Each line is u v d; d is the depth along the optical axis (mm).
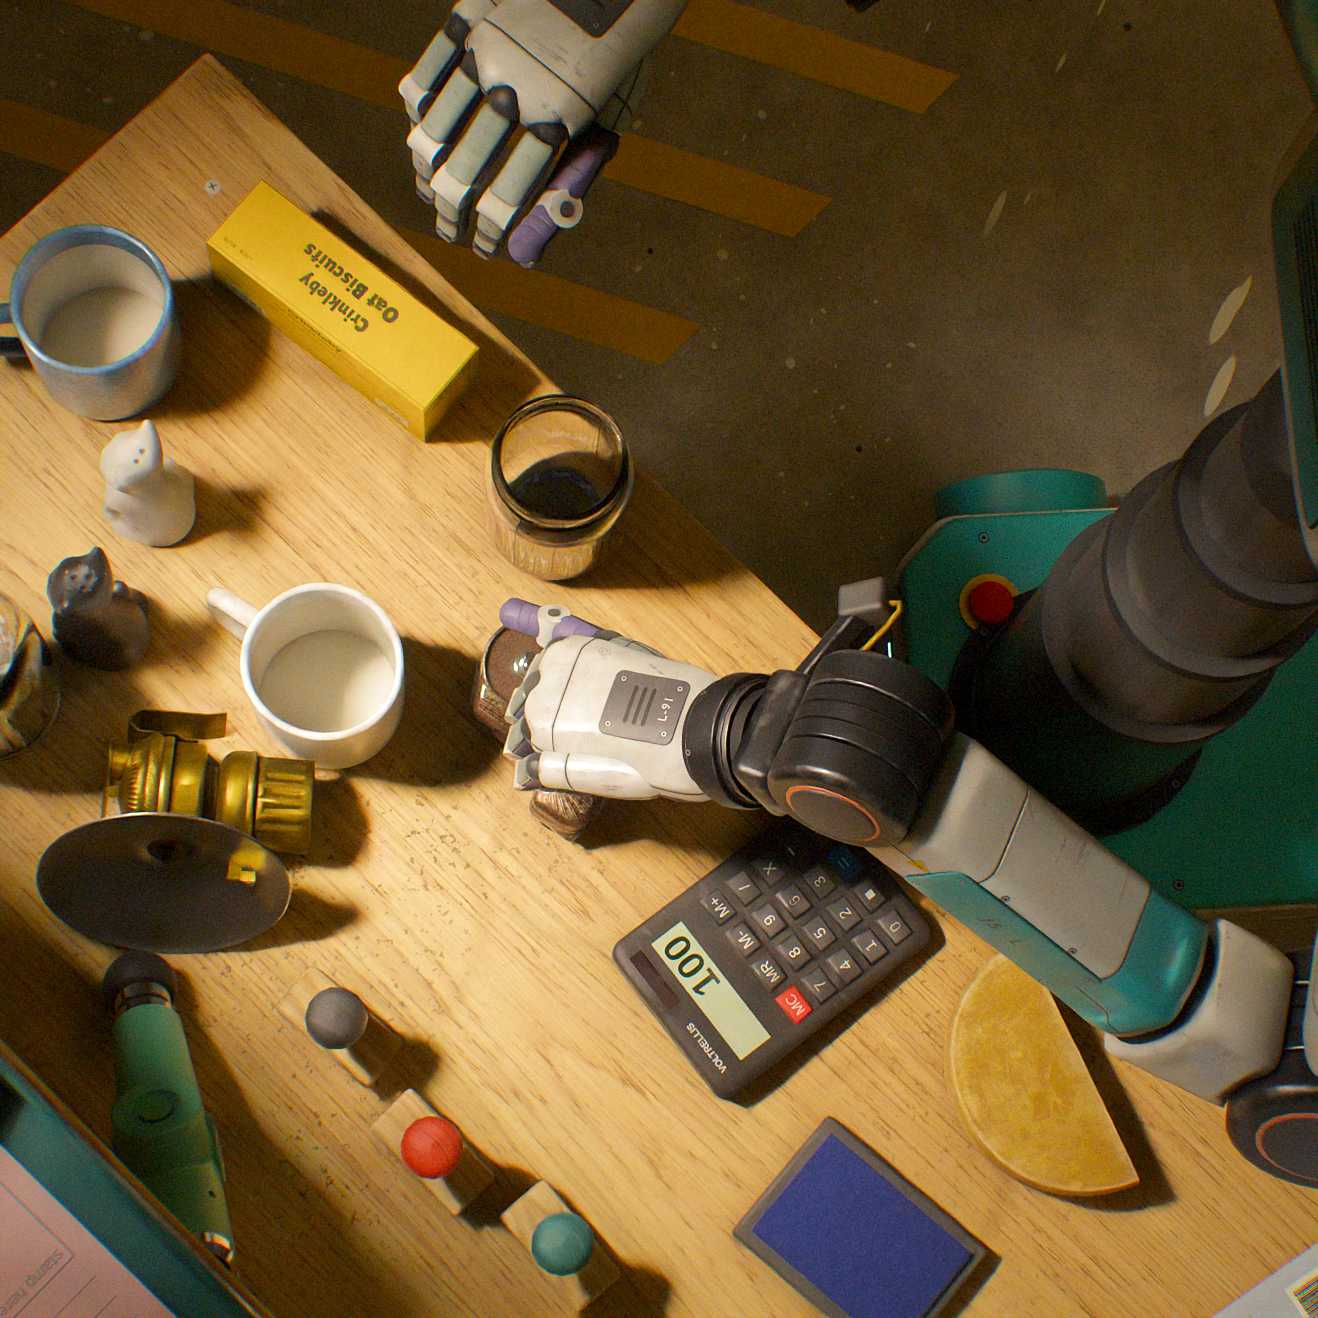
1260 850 2422
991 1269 1671
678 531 1743
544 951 1691
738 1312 1659
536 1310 1652
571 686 1570
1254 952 1584
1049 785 2347
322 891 1690
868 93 2763
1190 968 1558
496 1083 1675
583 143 1395
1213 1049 1565
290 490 1734
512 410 1751
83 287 1736
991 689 2346
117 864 1645
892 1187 1663
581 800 1668
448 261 2707
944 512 2598
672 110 2749
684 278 2718
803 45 2768
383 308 1694
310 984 1657
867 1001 1696
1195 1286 1676
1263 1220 1686
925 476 2696
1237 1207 1686
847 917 1688
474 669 1720
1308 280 1502
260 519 1729
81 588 1607
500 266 2709
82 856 1628
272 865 1622
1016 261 2741
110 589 1618
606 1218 1664
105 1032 1667
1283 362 1565
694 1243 1664
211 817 1649
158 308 1744
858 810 1464
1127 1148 1689
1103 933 1535
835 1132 1669
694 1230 1666
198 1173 1538
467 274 2706
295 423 1741
